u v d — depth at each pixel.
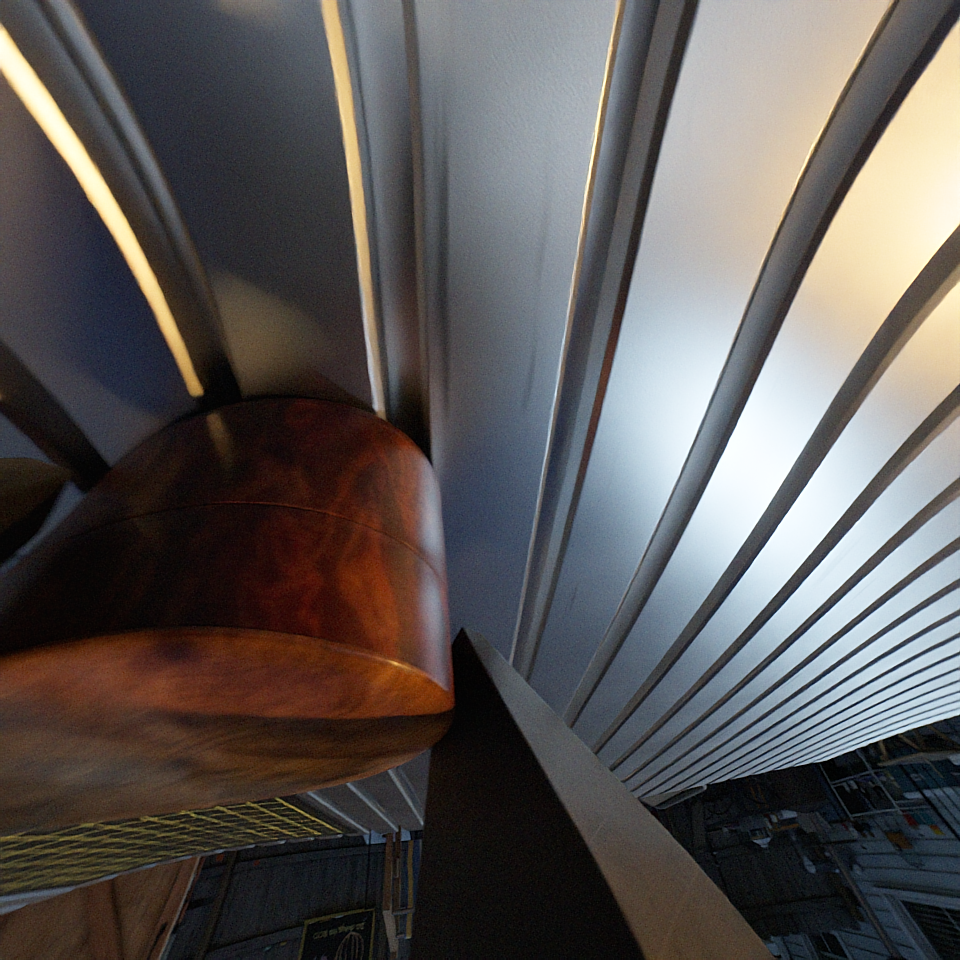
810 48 0.057
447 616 0.080
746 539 0.154
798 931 5.445
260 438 0.072
